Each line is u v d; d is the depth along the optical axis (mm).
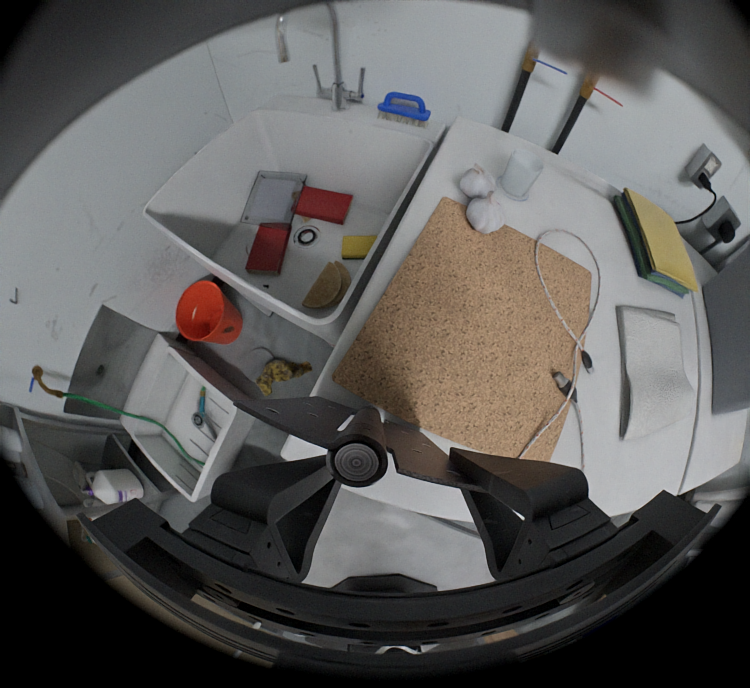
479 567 164
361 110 621
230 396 788
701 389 155
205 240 663
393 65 516
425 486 161
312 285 619
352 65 550
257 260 684
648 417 148
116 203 519
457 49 424
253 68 632
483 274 274
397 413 197
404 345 231
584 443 167
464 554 188
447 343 233
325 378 214
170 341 879
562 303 256
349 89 621
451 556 188
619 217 354
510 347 230
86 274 442
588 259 297
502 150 417
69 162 280
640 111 300
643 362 199
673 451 115
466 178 318
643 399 163
